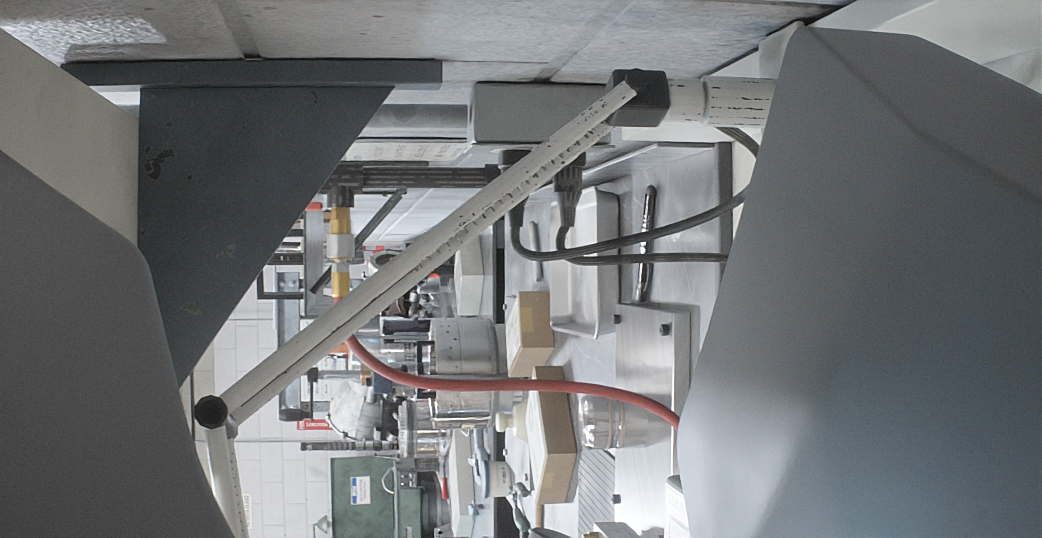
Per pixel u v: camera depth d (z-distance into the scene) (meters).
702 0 0.560
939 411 0.082
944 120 0.079
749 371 0.112
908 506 0.088
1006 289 0.073
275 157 0.719
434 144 1.211
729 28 0.620
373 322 3.378
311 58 0.713
